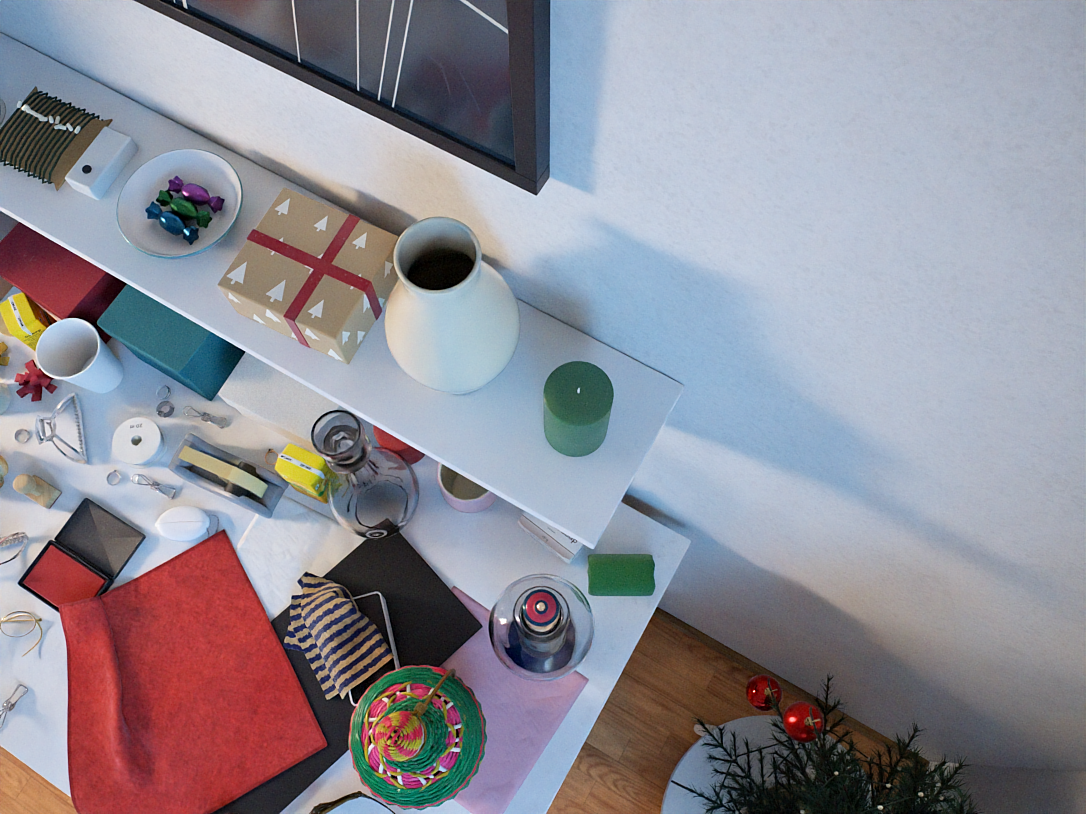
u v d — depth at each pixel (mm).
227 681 1166
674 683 1877
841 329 631
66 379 1220
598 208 665
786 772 1220
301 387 1217
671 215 622
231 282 828
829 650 1432
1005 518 739
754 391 787
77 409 1293
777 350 704
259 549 1232
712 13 449
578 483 820
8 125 949
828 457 821
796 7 419
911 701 1435
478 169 710
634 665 1891
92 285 1248
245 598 1207
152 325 1214
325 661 1160
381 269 836
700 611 1699
